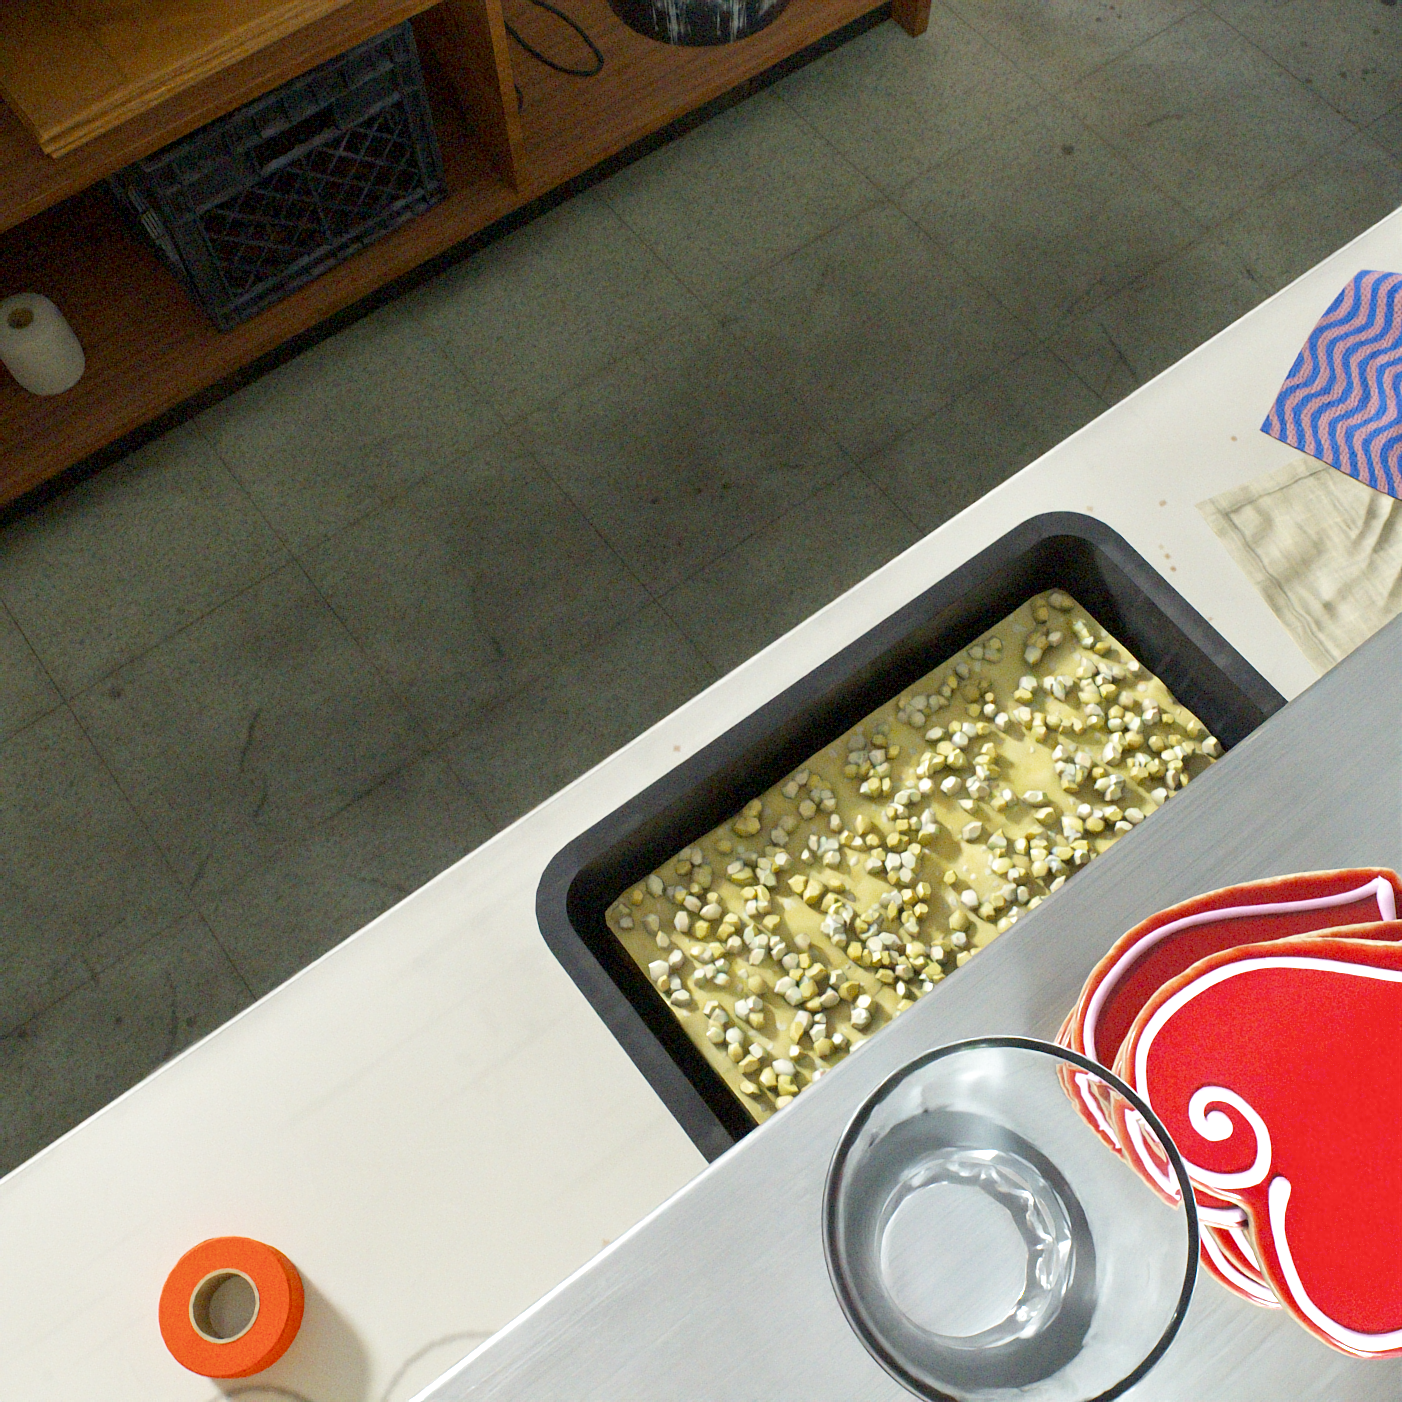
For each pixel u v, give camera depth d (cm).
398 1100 67.5
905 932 66.7
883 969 65.9
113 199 185.4
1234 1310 40.6
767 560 182.2
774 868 67.4
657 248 202.3
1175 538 79.6
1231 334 85.2
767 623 178.6
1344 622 77.4
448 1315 63.8
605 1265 41.2
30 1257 64.7
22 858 166.6
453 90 188.1
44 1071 156.7
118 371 179.5
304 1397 62.4
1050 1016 44.1
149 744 172.3
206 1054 68.4
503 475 187.3
